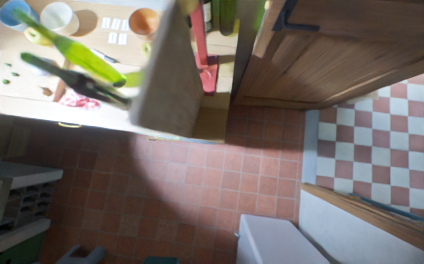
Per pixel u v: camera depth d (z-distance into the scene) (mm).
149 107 194
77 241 1332
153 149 1423
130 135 1443
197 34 419
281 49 626
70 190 1385
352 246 825
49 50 599
